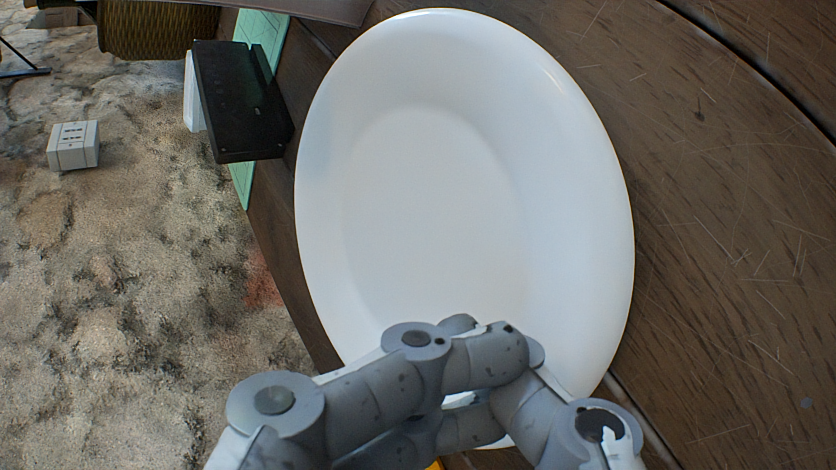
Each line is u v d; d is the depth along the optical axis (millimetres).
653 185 113
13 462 145
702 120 95
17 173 321
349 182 253
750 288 88
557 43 131
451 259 189
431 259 201
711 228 98
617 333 111
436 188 190
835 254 63
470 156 170
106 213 380
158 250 396
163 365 309
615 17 110
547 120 119
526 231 150
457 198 180
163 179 473
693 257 105
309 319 365
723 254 96
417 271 211
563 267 127
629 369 127
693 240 104
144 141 503
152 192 445
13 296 238
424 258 205
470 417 80
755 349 86
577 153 112
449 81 159
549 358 134
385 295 240
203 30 554
